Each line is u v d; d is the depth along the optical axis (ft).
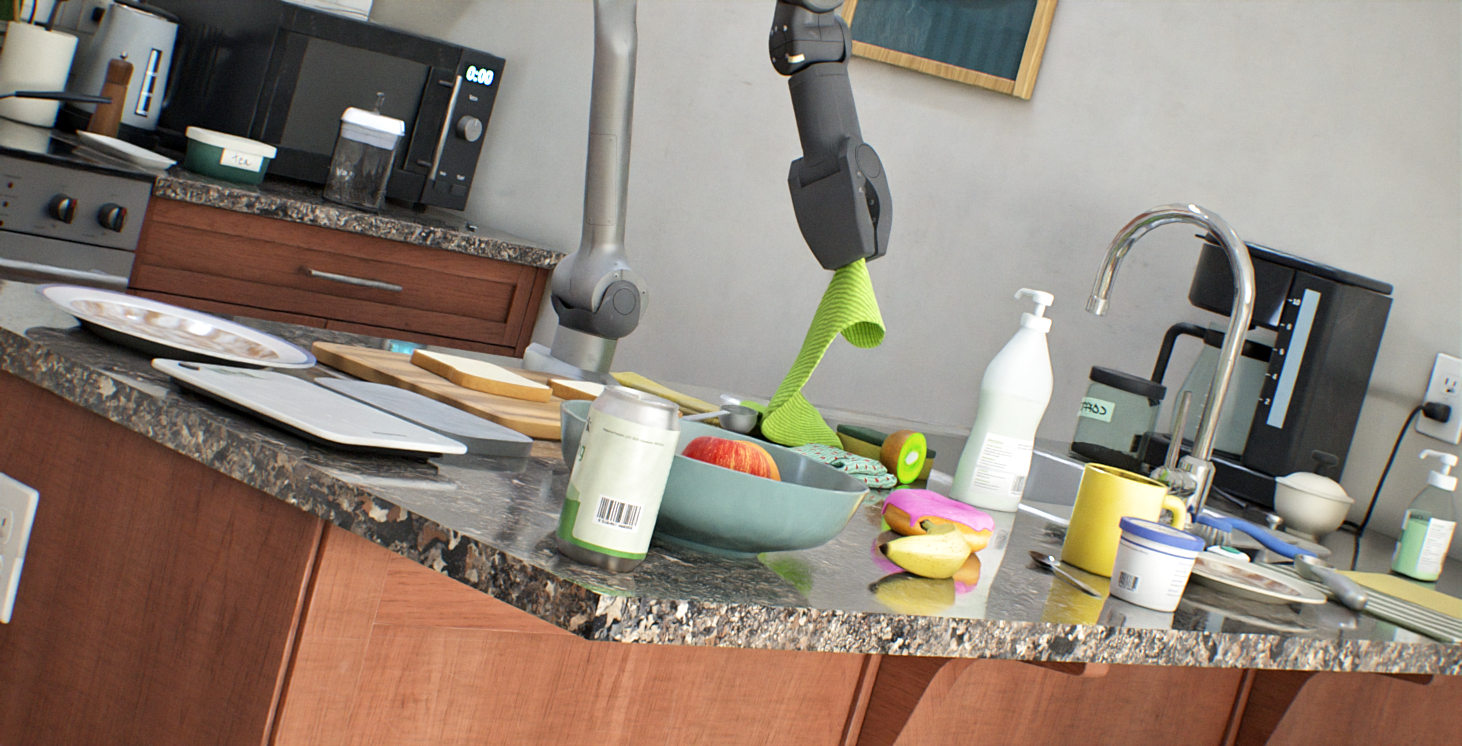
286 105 15.870
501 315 16.702
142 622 7.628
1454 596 11.674
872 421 12.064
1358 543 12.763
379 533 7.063
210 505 7.506
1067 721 10.133
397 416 8.218
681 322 16.243
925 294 15.283
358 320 15.856
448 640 7.721
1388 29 13.798
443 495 7.361
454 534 6.914
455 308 16.416
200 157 15.152
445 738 7.813
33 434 7.976
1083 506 9.349
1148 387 12.991
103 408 7.731
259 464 7.340
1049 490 12.730
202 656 7.474
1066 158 14.838
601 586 6.730
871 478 9.909
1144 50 14.616
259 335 8.899
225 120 15.995
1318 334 13.039
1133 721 10.472
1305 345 13.069
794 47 10.480
